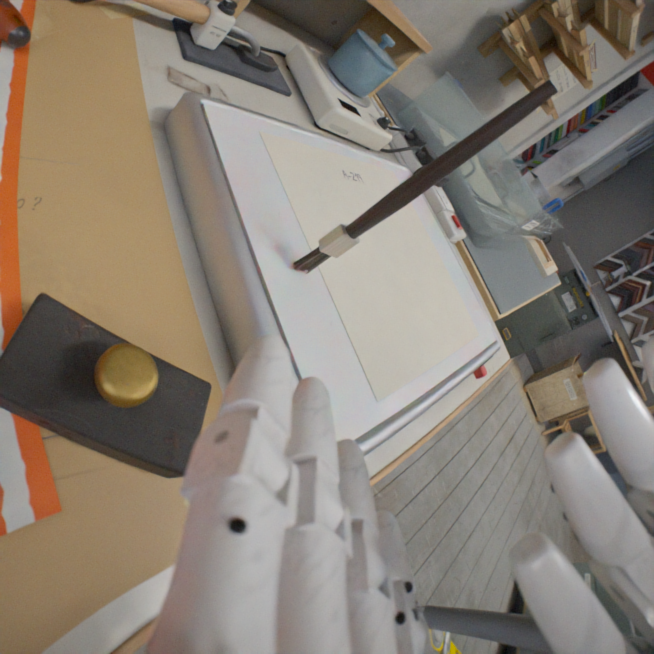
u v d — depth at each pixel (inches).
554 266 57.14
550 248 136.34
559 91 54.87
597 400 2.94
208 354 9.19
